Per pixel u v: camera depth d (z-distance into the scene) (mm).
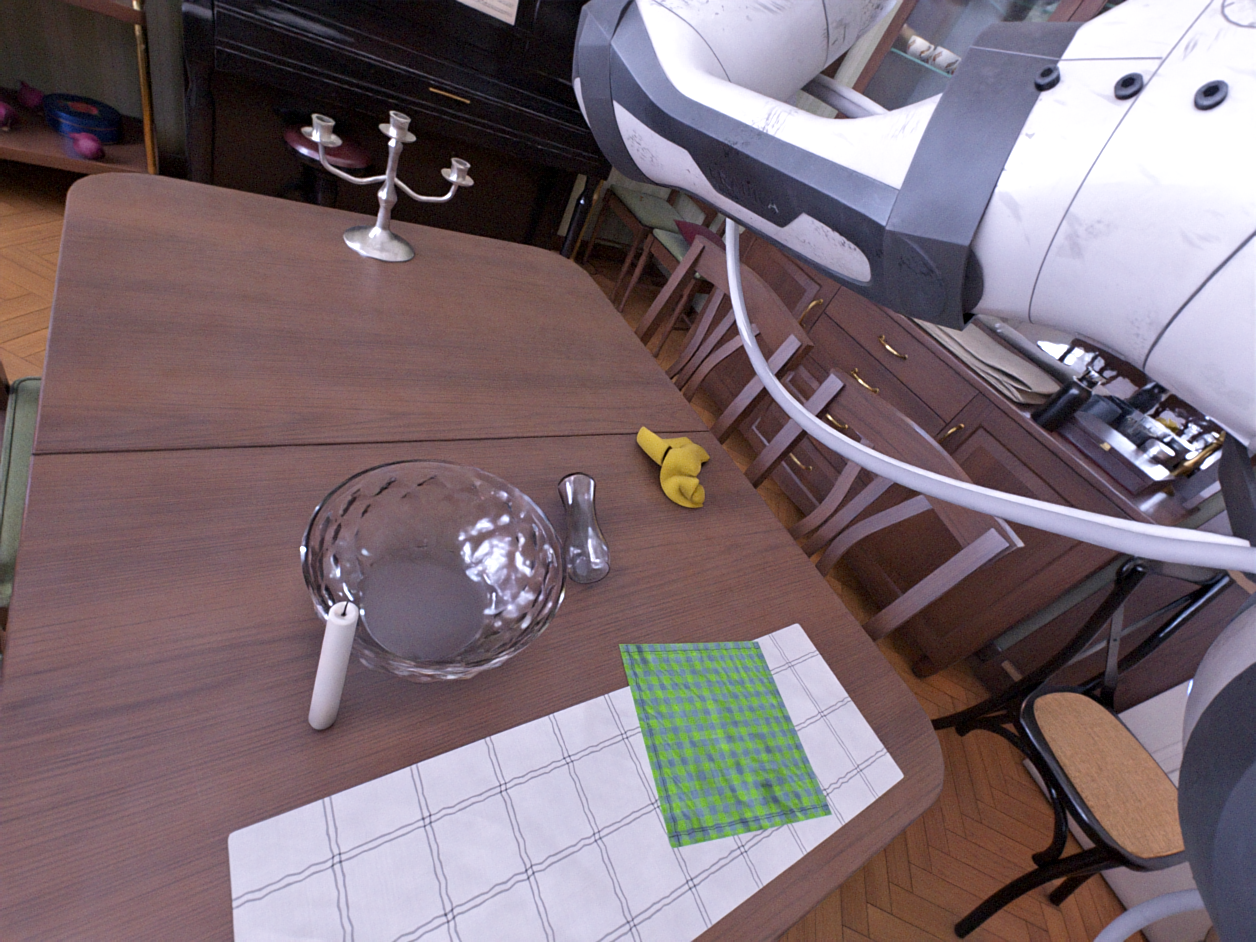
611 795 545
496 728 547
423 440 779
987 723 1416
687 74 259
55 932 353
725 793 592
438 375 888
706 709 654
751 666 726
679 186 307
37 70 1935
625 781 560
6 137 1741
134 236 831
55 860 374
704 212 3087
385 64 1848
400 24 1986
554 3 2149
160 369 683
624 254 3602
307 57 1747
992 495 214
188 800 421
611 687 627
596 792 542
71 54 1944
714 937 497
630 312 3167
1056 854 1255
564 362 1065
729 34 268
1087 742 1332
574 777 543
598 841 512
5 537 743
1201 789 117
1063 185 164
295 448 682
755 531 935
